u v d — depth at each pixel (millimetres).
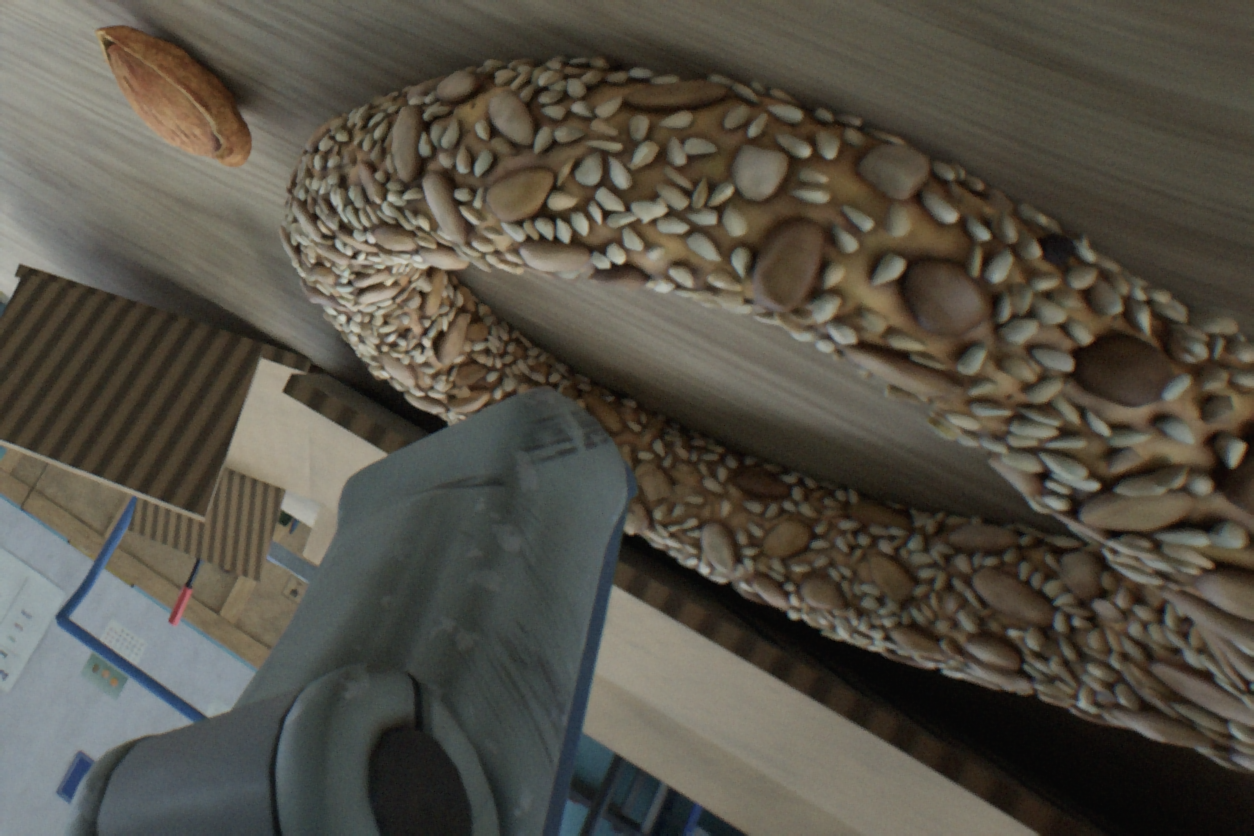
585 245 100
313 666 73
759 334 136
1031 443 88
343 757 59
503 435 91
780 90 94
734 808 515
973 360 85
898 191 85
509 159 103
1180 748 180
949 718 240
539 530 83
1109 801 227
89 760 7476
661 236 94
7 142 273
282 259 225
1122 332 85
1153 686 119
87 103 208
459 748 65
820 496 161
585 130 98
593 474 90
